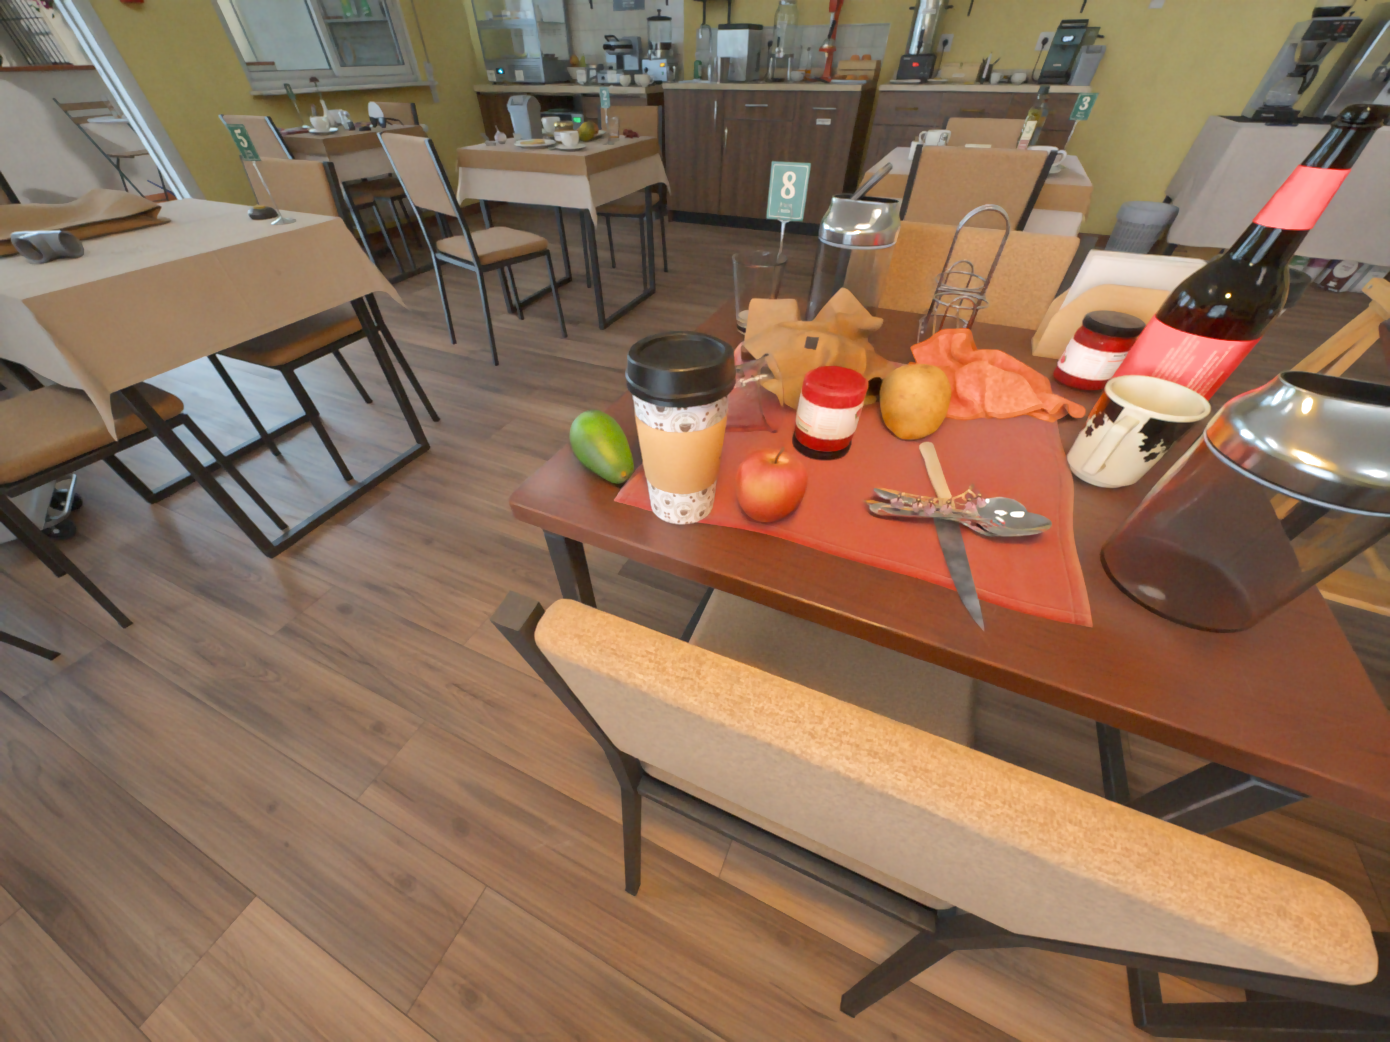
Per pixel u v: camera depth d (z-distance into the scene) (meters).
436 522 1.588
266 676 1.198
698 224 4.296
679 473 0.410
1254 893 0.176
